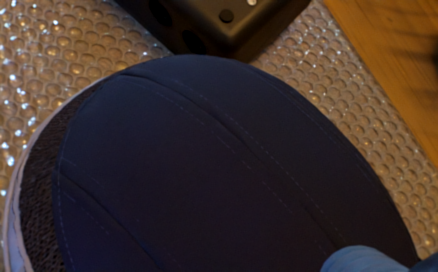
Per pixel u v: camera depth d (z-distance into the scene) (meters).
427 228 0.388
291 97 0.268
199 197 0.215
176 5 0.344
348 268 0.104
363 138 0.410
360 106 0.425
